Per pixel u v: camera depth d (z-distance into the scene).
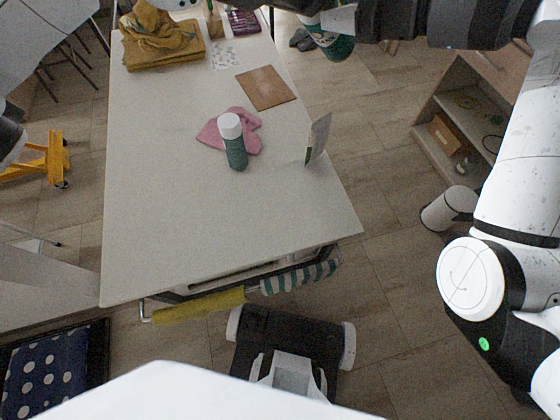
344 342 1.072
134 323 1.281
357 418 0.079
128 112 0.920
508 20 0.224
